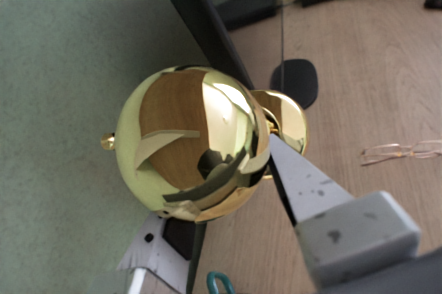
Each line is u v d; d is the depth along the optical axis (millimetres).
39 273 184
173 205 53
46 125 210
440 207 245
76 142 240
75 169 236
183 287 57
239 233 370
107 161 276
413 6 465
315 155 385
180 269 59
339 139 379
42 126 206
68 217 222
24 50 190
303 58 547
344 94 426
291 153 60
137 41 337
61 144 223
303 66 509
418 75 363
